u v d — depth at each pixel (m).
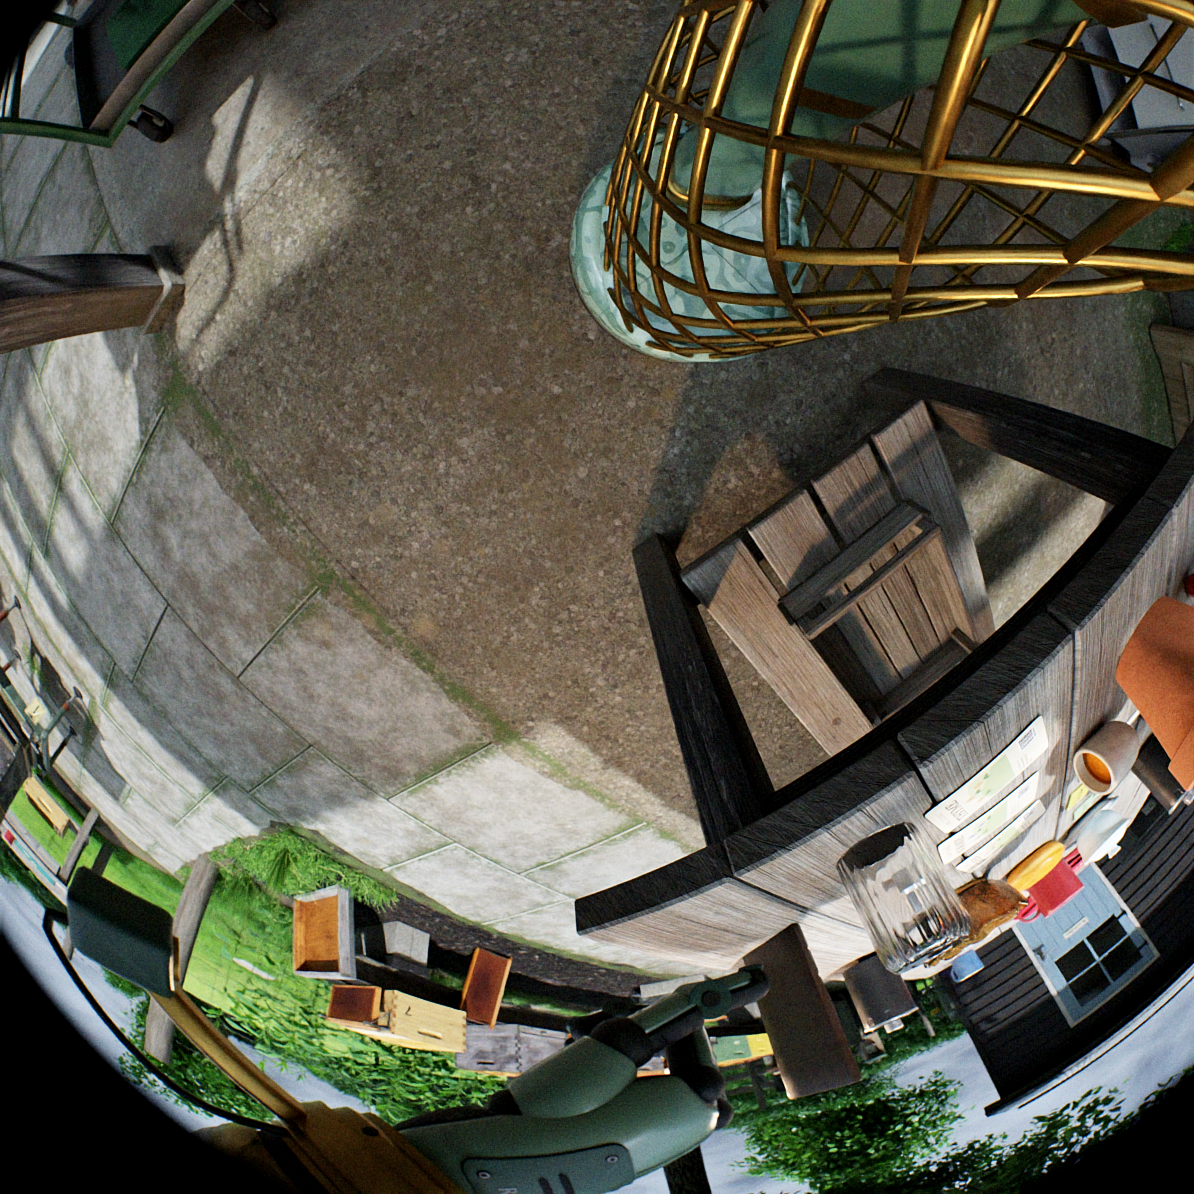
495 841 1.337
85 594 0.801
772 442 0.988
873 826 0.258
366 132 0.639
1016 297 0.193
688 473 0.984
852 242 0.861
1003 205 0.251
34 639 0.771
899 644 0.906
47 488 0.660
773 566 0.797
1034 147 0.801
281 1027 0.946
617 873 1.492
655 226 0.343
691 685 0.600
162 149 0.490
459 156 0.699
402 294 0.775
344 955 1.095
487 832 1.314
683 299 0.693
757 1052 2.217
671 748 1.258
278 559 0.904
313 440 0.835
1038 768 0.293
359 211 0.699
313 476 0.859
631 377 0.901
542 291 0.820
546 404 0.894
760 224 0.666
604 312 0.704
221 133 0.538
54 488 0.670
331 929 1.263
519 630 1.053
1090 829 0.410
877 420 1.007
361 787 1.182
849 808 0.249
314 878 1.355
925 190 0.119
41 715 0.622
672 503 1.002
